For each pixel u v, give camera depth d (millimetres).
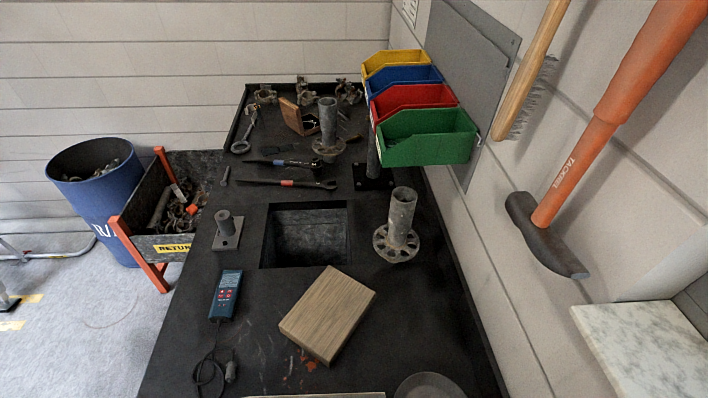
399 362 686
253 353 695
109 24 1403
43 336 1595
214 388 645
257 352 696
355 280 786
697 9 227
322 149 1143
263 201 1034
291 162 1136
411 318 757
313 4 1403
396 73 883
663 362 302
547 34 373
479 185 650
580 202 389
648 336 319
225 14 1407
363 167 1157
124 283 1816
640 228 315
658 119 294
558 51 417
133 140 1804
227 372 649
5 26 1381
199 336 719
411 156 655
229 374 645
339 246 1126
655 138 297
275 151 1229
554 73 426
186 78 1586
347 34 1497
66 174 1630
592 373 380
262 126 1332
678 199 280
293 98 1551
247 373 666
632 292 336
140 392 638
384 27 1488
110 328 1630
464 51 693
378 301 788
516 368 541
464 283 726
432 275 844
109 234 1680
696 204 266
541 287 468
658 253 298
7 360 1512
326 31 1482
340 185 1097
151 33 1438
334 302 743
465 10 681
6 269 1870
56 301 1731
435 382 637
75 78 1550
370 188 1079
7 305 1672
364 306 737
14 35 1407
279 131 1336
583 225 386
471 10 653
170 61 1526
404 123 718
